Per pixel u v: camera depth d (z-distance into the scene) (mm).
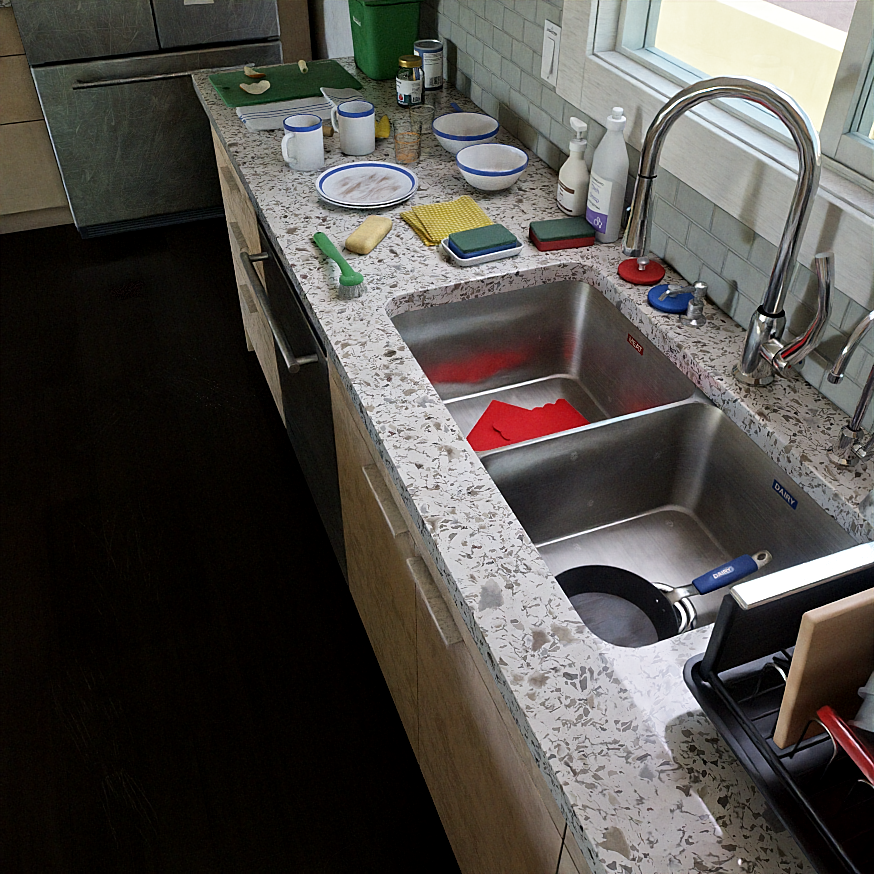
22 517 2349
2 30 3122
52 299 3214
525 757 999
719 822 782
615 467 1344
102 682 1952
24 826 1701
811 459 1160
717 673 845
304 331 1761
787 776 744
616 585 1291
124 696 1924
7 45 3155
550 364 1710
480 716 1149
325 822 1707
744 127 1349
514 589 989
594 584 1296
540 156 1925
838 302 1196
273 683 1950
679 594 1241
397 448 1177
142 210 3528
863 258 1129
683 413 1329
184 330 3055
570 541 1386
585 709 870
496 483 1269
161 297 3226
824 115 1224
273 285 2025
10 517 2349
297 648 2023
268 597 2139
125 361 2910
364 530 1646
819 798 760
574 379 1718
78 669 1978
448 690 1291
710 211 1412
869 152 1166
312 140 1838
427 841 1679
